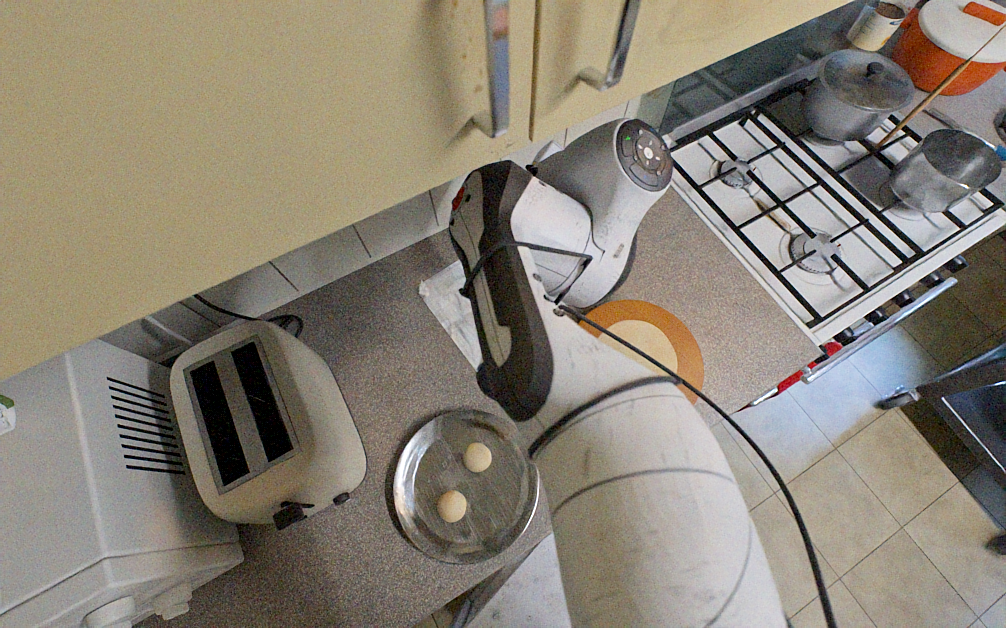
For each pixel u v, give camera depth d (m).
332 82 0.222
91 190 0.205
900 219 0.963
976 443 1.446
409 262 0.889
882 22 1.009
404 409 0.770
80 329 0.265
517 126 0.317
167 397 0.679
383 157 0.278
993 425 1.464
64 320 0.254
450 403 0.774
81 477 0.479
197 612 0.650
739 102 1.004
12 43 0.153
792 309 0.876
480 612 0.801
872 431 1.647
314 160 0.254
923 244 0.937
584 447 0.247
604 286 0.422
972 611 1.420
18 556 0.449
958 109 1.061
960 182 0.930
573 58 0.292
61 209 0.205
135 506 0.516
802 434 1.642
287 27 0.192
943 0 1.037
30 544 0.453
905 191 0.913
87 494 0.472
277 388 0.591
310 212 0.283
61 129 0.180
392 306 0.849
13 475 0.480
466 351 0.812
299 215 0.281
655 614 0.188
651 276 0.877
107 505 0.481
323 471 0.574
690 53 0.351
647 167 0.389
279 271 0.783
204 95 0.197
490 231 0.345
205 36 0.180
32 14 0.150
